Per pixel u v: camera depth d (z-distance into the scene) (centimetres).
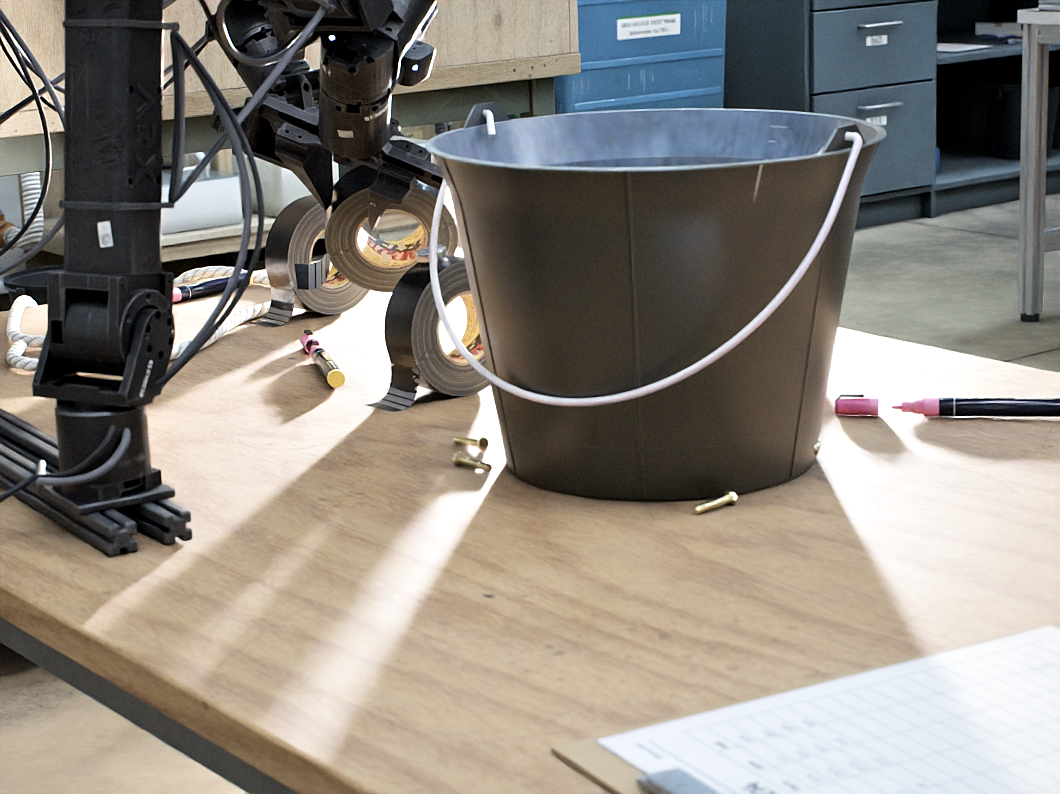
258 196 149.5
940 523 146.3
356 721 116.5
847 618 129.2
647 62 659.6
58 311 149.2
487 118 167.1
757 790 105.4
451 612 132.6
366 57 171.9
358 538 147.4
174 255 571.7
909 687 117.4
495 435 172.0
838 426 171.1
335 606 134.3
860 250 684.1
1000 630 126.4
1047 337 559.1
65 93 147.9
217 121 193.0
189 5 327.5
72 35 147.0
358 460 166.3
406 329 180.3
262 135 195.7
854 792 104.8
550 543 145.0
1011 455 161.6
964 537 143.3
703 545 143.5
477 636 128.4
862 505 150.8
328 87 174.6
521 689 120.1
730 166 143.0
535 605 133.3
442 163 154.2
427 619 131.5
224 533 149.5
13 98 313.5
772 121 169.9
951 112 816.2
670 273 146.5
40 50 314.7
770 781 106.3
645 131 173.2
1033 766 107.0
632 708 116.9
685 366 149.1
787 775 106.9
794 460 156.3
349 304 219.4
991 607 130.2
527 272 150.1
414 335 180.1
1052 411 170.5
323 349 197.0
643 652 124.9
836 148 147.3
